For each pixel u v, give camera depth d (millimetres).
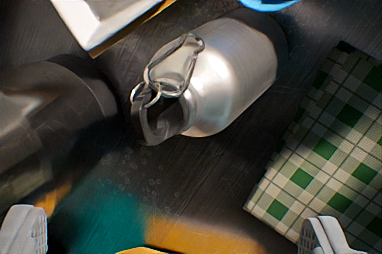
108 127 530
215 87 360
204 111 363
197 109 356
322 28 437
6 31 577
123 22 451
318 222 201
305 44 448
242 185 523
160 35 501
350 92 439
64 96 478
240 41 391
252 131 497
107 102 530
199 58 360
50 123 446
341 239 191
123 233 613
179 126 346
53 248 672
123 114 552
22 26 566
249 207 522
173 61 364
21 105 432
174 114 345
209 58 360
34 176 418
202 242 569
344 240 192
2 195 389
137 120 326
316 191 483
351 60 430
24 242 179
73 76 510
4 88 436
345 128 451
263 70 405
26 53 577
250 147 504
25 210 195
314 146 468
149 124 356
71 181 470
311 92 457
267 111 484
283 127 483
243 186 523
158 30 500
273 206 509
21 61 584
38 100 450
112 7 483
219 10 469
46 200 435
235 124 502
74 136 469
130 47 520
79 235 644
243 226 540
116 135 550
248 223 536
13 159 403
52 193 440
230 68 364
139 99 329
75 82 504
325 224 198
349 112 445
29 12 555
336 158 464
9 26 573
